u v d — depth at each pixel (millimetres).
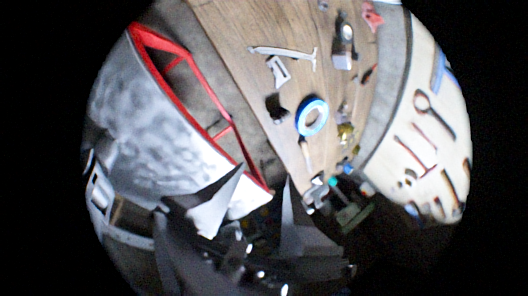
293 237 61
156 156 144
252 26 109
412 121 277
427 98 138
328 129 423
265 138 1505
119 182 90
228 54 131
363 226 1541
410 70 152
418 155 300
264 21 108
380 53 240
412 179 349
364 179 993
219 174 263
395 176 537
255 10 86
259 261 54
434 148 178
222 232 279
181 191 228
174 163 177
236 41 120
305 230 62
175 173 191
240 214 489
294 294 1288
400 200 528
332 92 299
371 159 742
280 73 192
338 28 138
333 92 300
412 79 169
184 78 605
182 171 199
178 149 167
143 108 87
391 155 518
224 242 252
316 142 438
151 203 185
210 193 74
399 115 343
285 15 107
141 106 83
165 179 182
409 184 391
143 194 156
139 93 69
